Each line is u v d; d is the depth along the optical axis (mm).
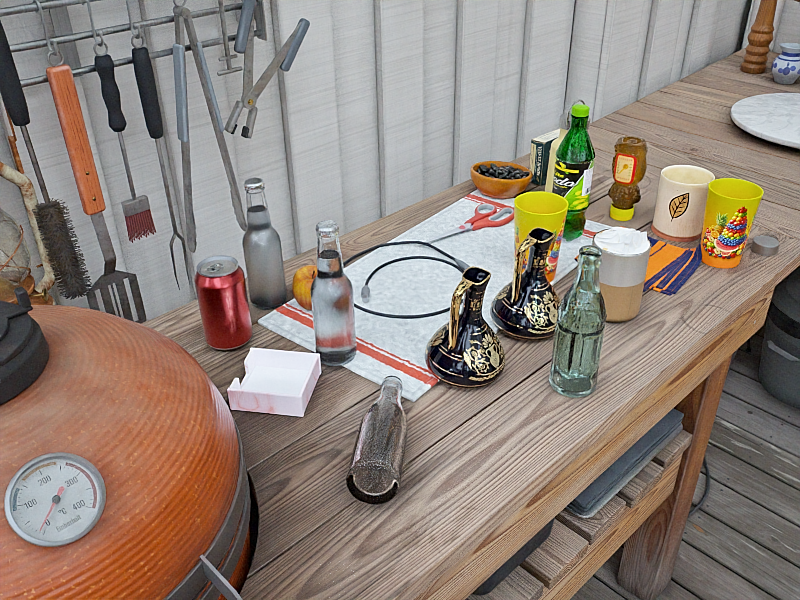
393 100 1560
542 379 998
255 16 1223
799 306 2168
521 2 1760
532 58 1834
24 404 622
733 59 2244
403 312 1128
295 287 1109
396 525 797
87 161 1081
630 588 1756
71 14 1081
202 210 1335
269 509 817
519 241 1160
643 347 1055
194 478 660
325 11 1358
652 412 1136
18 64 1037
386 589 732
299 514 811
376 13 1459
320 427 925
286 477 856
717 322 1105
